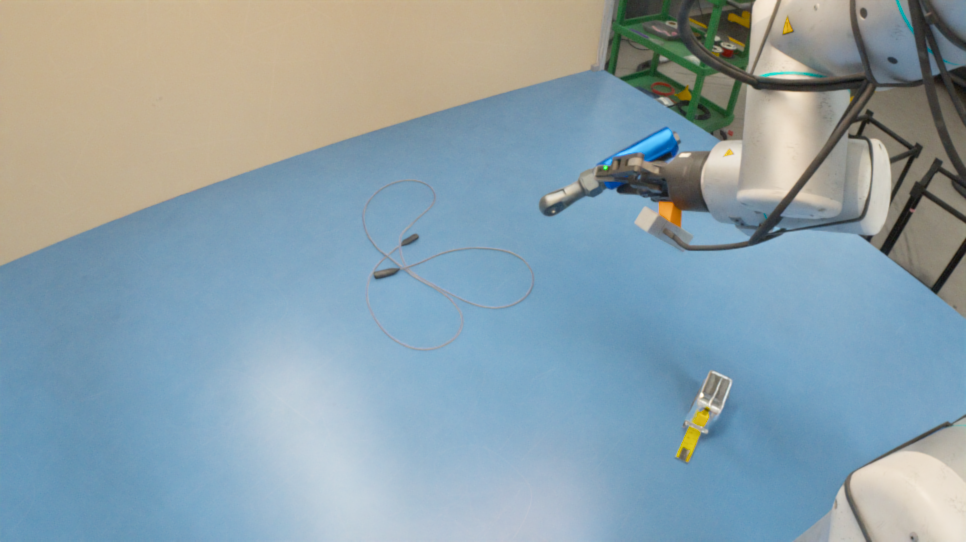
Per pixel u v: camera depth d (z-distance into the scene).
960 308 2.062
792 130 0.452
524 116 1.388
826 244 1.077
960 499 0.263
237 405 0.780
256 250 1.016
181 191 1.129
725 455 0.742
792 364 0.857
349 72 1.193
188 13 0.925
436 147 1.275
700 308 0.943
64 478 0.667
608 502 0.695
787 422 0.778
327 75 1.168
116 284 0.940
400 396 0.806
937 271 2.232
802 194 0.447
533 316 0.923
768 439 0.759
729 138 2.952
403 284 0.966
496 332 0.897
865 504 0.312
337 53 1.149
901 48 0.320
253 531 0.648
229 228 1.058
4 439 0.696
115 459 0.699
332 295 0.943
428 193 1.151
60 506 0.636
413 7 1.181
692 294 0.967
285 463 0.720
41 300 0.902
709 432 0.770
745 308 0.945
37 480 0.658
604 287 0.974
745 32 4.202
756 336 0.900
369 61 1.204
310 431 0.758
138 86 0.949
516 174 1.207
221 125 1.097
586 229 1.084
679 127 1.383
